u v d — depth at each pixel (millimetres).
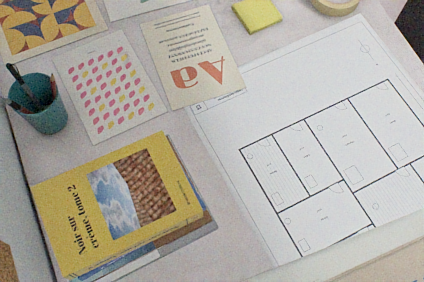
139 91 897
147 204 714
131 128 868
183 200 718
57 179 729
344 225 800
